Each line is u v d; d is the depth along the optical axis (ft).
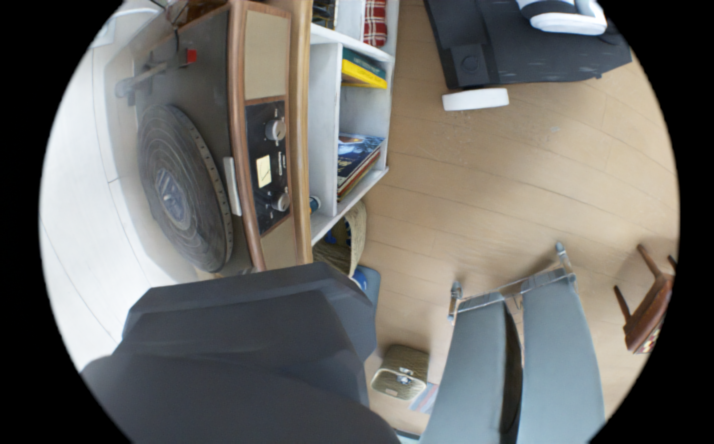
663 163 1.344
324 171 1.775
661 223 1.600
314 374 0.172
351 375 0.182
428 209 3.156
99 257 1.132
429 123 2.657
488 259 3.113
